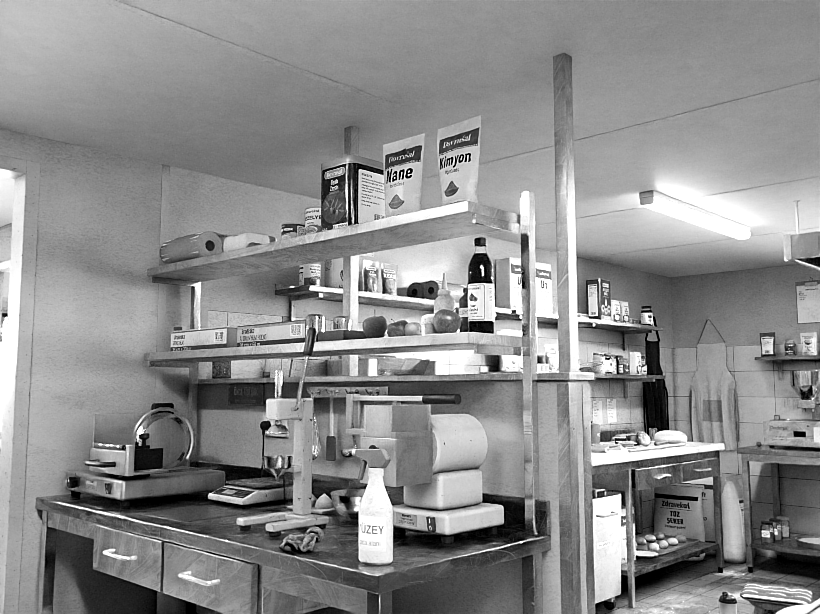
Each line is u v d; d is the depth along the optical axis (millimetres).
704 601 4757
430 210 2137
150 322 3262
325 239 2435
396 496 2497
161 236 3324
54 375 2969
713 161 3318
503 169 3431
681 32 2123
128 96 2581
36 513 2890
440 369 3991
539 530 2114
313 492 2775
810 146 3119
